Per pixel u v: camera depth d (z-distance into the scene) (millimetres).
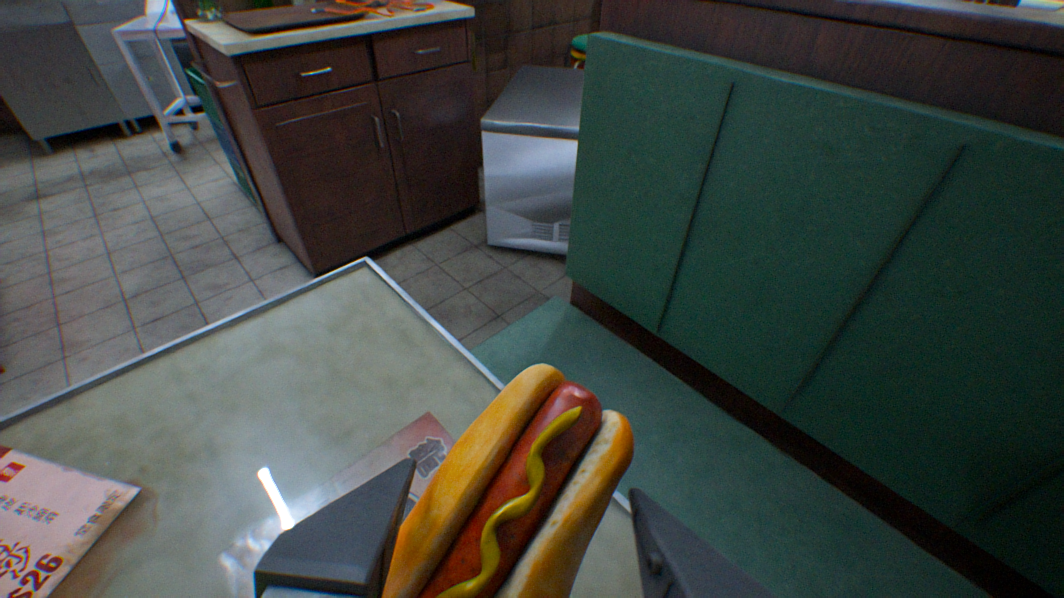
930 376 532
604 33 679
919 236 480
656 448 739
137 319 1578
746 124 565
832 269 562
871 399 599
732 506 669
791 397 686
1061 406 451
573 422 153
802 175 541
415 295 1690
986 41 407
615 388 830
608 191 789
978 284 460
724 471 710
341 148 1503
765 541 632
